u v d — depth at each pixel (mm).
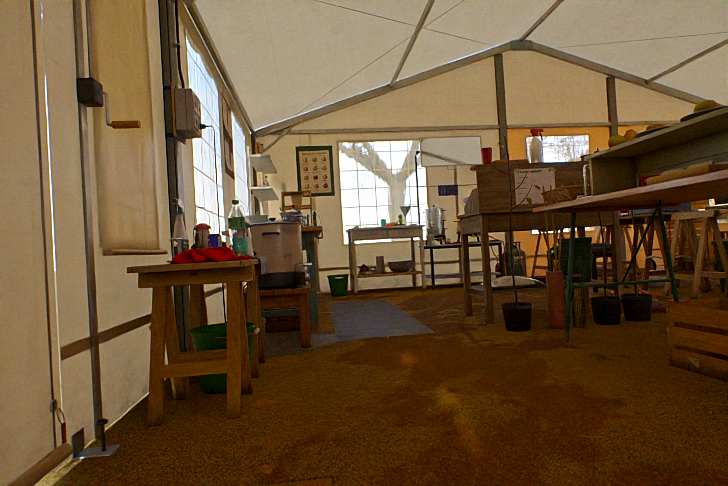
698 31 5829
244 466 1276
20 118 1230
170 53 2511
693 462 1157
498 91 6935
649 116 7292
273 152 6580
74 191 1496
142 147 2096
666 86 7229
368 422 1548
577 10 6037
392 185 6776
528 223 3323
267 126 6475
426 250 6825
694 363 1885
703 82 6908
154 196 2214
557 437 1347
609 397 1655
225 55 4078
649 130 1844
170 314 1830
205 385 1979
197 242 2297
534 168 3307
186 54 3092
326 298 5725
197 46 3411
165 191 2446
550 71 7100
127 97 1959
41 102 1337
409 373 2119
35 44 1315
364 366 2292
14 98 1213
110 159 1745
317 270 6622
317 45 4533
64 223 1424
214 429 1565
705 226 3933
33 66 1299
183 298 2498
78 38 1550
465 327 3200
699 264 3920
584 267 3542
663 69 6868
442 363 2264
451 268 6868
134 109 2027
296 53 4541
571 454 1237
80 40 1564
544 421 1471
